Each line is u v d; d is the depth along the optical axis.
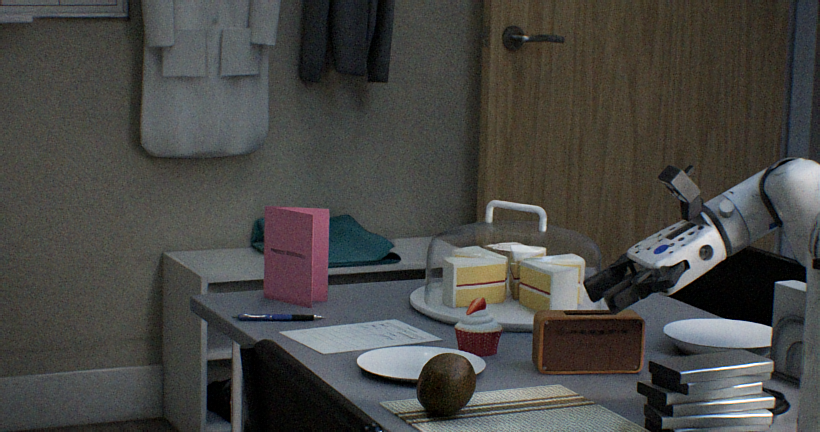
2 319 4.628
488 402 2.365
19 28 4.519
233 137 4.715
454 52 5.036
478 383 2.464
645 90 5.150
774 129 5.365
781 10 5.302
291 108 4.861
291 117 4.866
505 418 2.295
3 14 4.477
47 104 4.582
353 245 4.815
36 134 4.583
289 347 2.625
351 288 3.021
